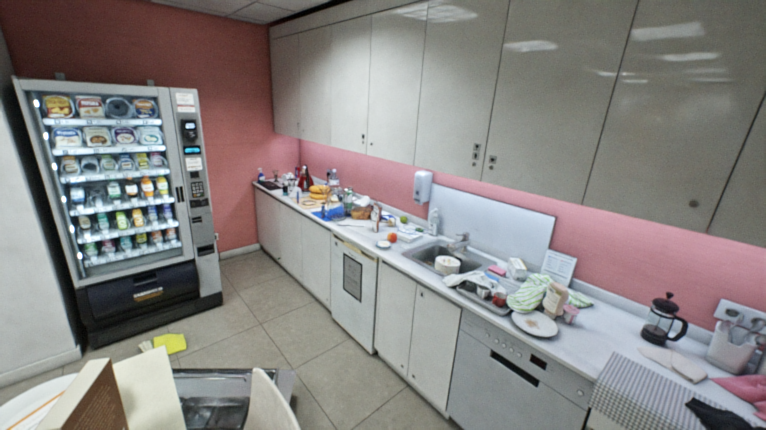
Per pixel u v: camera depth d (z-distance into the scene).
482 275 1.698
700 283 1.376
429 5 1.784
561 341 1.360
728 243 1.294
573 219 1.706
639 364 1.259
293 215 2.992
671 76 1.103
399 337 2.072
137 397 0.772
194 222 2.533
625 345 1.358
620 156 1.246
